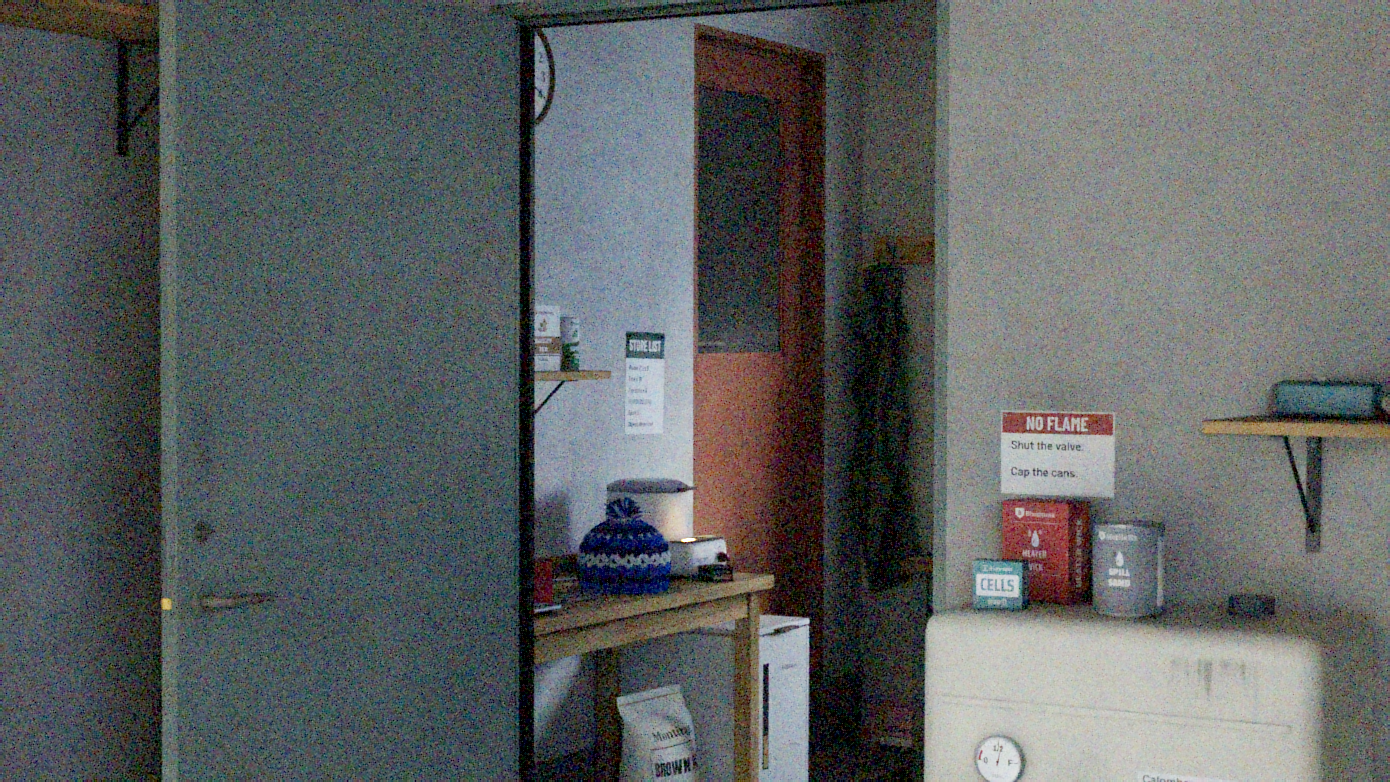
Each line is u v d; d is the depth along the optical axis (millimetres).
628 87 5764
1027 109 3811
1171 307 3695
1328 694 3274
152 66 4290
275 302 3767
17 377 4012
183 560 3598
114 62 4204
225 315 3668
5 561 3995
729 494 6411
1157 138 3700
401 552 4055
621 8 4208
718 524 6359
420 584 4102
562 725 5550
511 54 4305
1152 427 3716
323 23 3855
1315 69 3570
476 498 4238
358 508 3954
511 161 4311
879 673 6957
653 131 5873
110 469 4213
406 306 4055
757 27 6349
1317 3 3566
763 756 5585
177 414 3581
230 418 3682
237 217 3687
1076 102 3767
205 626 3642
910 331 6878
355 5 3923
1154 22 3698
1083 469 3772
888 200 6904
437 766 4154
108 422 4206
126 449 4248
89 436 4165
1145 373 3719
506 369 4310
